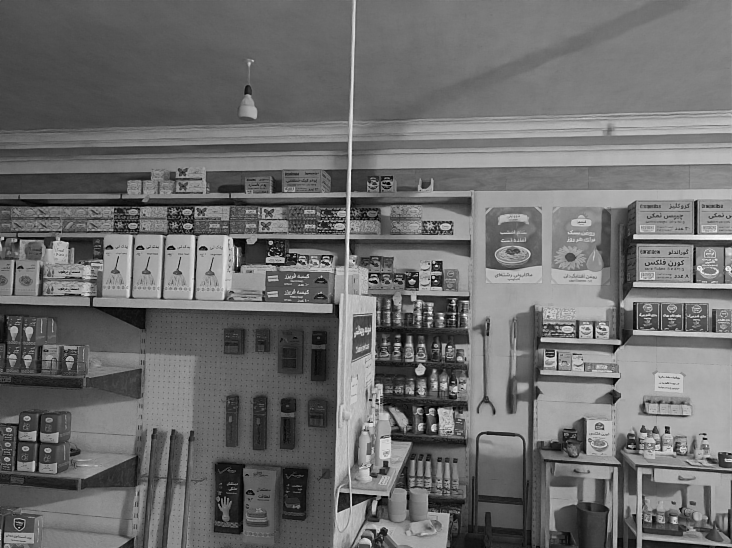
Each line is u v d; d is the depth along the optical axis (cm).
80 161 571.1
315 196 487.2
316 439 260.9
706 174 476.5
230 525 260.8
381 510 286.5
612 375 452.7
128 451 276.3
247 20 316.2
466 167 508.3
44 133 535.3
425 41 335.8
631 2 287.7
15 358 246.4
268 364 266.9
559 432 480.2
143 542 262.8
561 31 319.5
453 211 503.5
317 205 524.1
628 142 476.9
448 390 496.8
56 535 272.3
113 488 276.6
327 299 223.2
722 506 462.5
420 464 465.6
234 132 508.8
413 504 280.8
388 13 304.7
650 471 431.4
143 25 325.0
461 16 305.8
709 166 476.4
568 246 491.6
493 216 503.1
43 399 285.0
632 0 285.8
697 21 304.7
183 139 518.8
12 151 559.0
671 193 480.2
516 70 373.4
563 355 460.8
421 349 468.9
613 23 309.1
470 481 495.7
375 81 397.9
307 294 224.6
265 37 335.9
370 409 293.2
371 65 371.4
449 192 468.7
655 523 456.2
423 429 469.9
